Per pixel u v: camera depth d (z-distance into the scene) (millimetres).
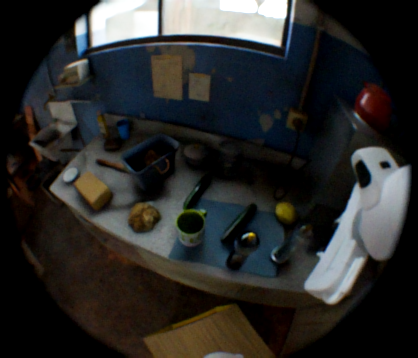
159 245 563
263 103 665
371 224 112
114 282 1120
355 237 155
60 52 679
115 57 678
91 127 1117
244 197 715
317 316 696
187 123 856
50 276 969
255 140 800
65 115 1104
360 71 394
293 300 685
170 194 706
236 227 585
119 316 924
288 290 463
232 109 731
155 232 594
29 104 1235
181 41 613
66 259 1145
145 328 896
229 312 515
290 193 737
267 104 662
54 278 973
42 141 1117
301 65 498
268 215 661
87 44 707
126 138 915
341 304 558
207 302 1101
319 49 423
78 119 1105
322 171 515
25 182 1640
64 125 1123
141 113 889
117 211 634
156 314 996
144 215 594
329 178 458
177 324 868
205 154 773
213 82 669
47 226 1314
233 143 750
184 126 862
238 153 709
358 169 146
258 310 1049
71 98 959
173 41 619
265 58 532
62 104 1022
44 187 1441
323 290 141
